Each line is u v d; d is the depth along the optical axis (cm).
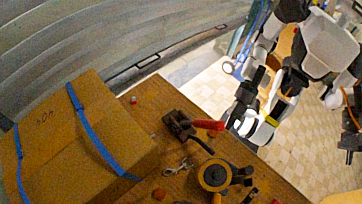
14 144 17.9
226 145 49.5
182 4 67.8
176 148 47.3
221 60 205.4
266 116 69.0
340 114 179.3
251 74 52.5
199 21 90.1
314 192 98.6
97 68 56.6
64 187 17.0
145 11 55.6
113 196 27.5
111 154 22.5
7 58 22.1
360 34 134.0
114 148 23.2
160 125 51.6
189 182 40.9
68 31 35.8
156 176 41.0
